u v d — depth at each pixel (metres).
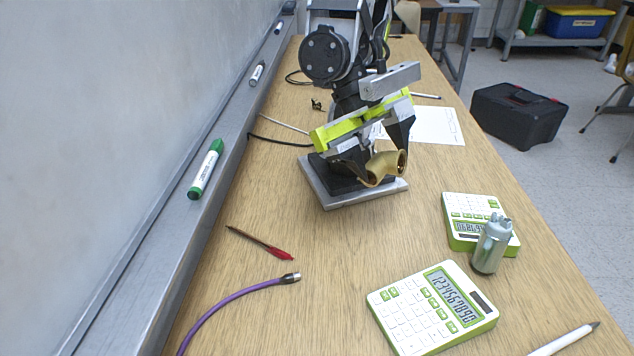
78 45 0.300
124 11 0.364
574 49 3.875
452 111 0.983
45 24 0.265
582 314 0.475
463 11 2.471
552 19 3.518
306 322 0.469
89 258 0.317
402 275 0.530
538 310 0.480
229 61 0.726
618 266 1.453
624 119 2.514
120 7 0.357
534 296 0.498
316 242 0.587
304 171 0.736
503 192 0.689
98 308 0.322
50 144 0.272
